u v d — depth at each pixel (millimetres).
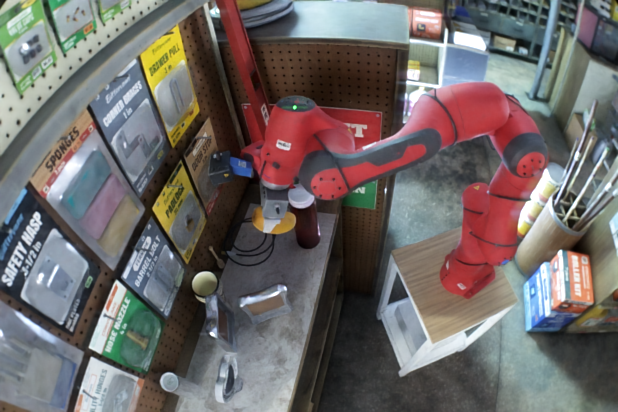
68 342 429
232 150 1012
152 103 605
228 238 1076
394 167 566
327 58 796
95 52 415
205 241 922
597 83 1942
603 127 2246
